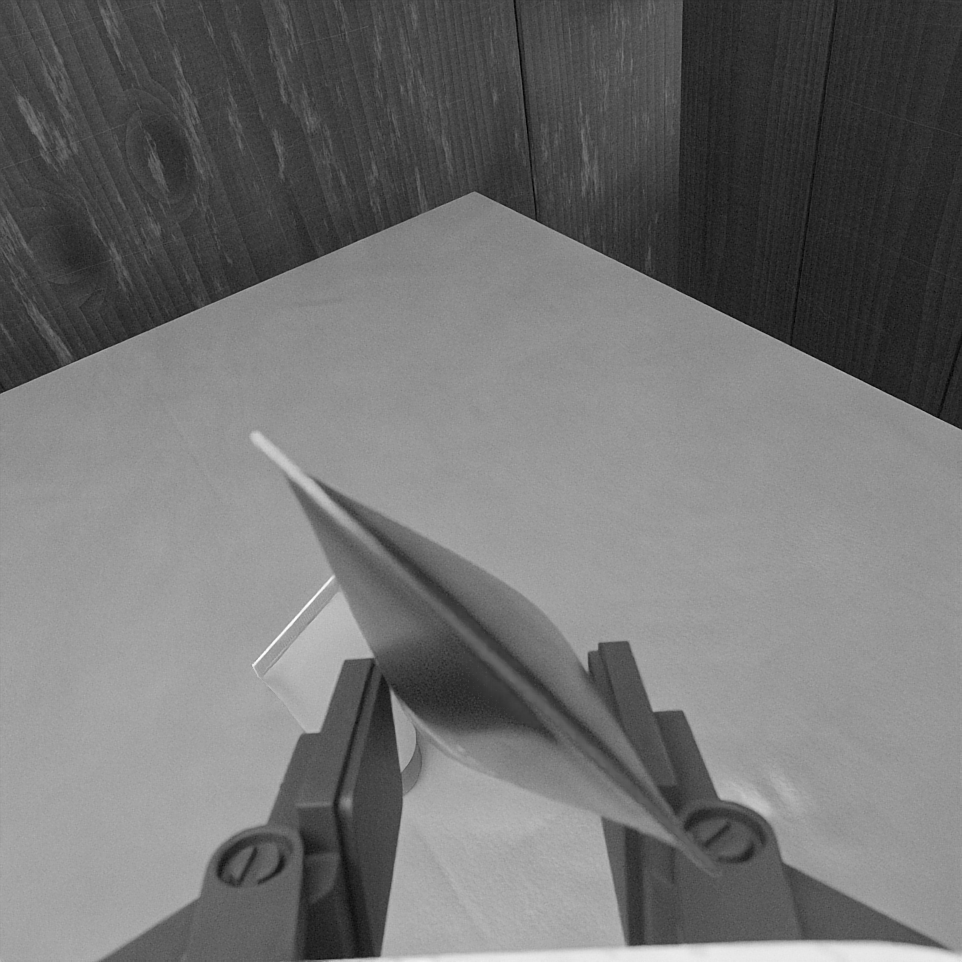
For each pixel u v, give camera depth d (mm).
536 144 923
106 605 488
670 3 921
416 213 886
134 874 360
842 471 471
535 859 336
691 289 1022
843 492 459
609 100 945
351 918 108
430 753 380
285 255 831
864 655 381
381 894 120
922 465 465
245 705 417
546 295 674
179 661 446
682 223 981
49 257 715
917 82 659
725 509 464
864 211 756
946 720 352
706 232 952
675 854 93
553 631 114
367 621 96
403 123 825
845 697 367
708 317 611
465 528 487
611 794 73
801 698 370
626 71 937
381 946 117
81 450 615
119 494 567
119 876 360
